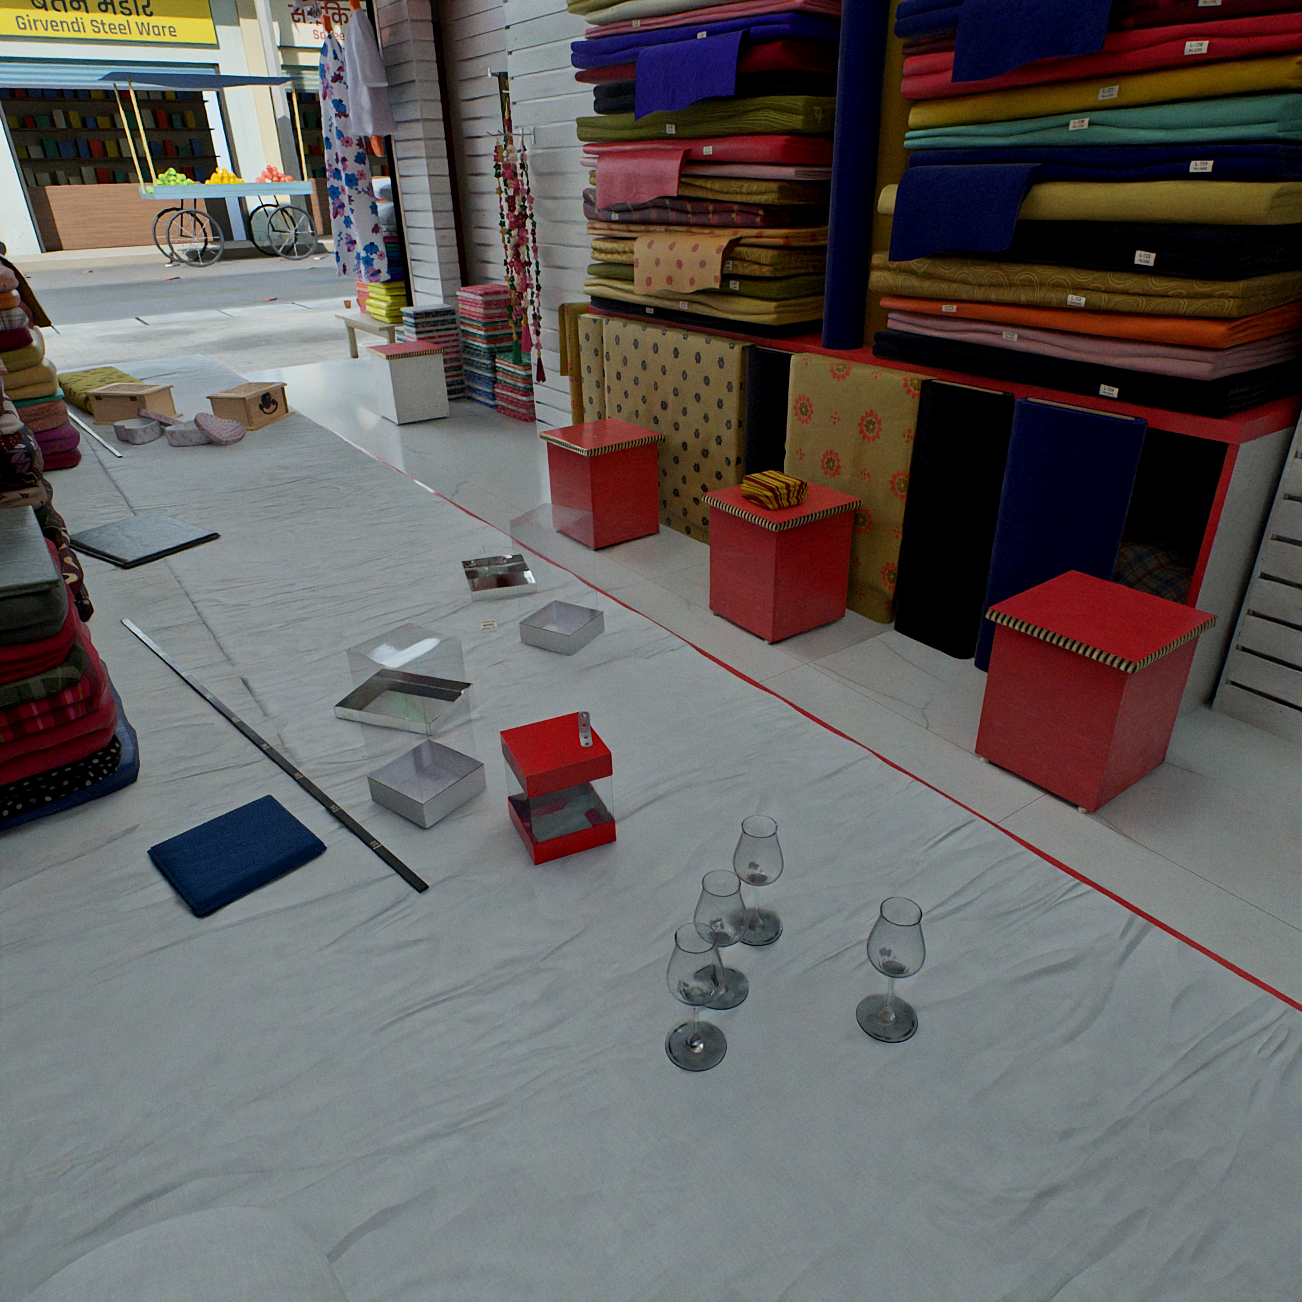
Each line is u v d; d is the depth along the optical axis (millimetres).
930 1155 735
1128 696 1477
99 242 13603
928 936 942
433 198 4397
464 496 3211
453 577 1806
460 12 4074
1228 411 1562
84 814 1160
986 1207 697
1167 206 1504
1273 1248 666
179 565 1894
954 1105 773
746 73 2186
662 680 1422
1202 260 1483
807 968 906
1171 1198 703
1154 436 2144
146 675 1477
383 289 5080
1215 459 2049
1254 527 1708
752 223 2286
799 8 1993
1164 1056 812
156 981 912
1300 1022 839
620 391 2878
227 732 1323
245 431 2786
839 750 1247
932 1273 658
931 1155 735
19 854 1090
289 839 1089
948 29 1746
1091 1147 737
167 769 1240
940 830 1088
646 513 2776
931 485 2003
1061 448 1731
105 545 1987
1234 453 1558
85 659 1137
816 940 940
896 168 2078
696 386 2568
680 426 2681
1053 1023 846
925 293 1920
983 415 1847
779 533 2034
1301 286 1575
